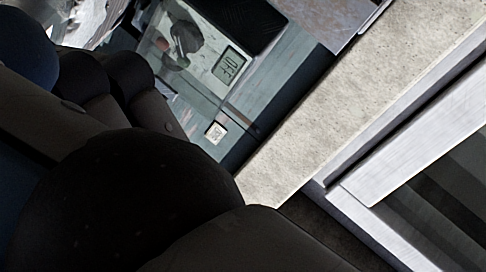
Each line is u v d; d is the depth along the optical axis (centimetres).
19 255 6.8
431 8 85.4
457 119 108.2
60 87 19.3
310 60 104.6
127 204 6.6
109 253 6.5
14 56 12.1
